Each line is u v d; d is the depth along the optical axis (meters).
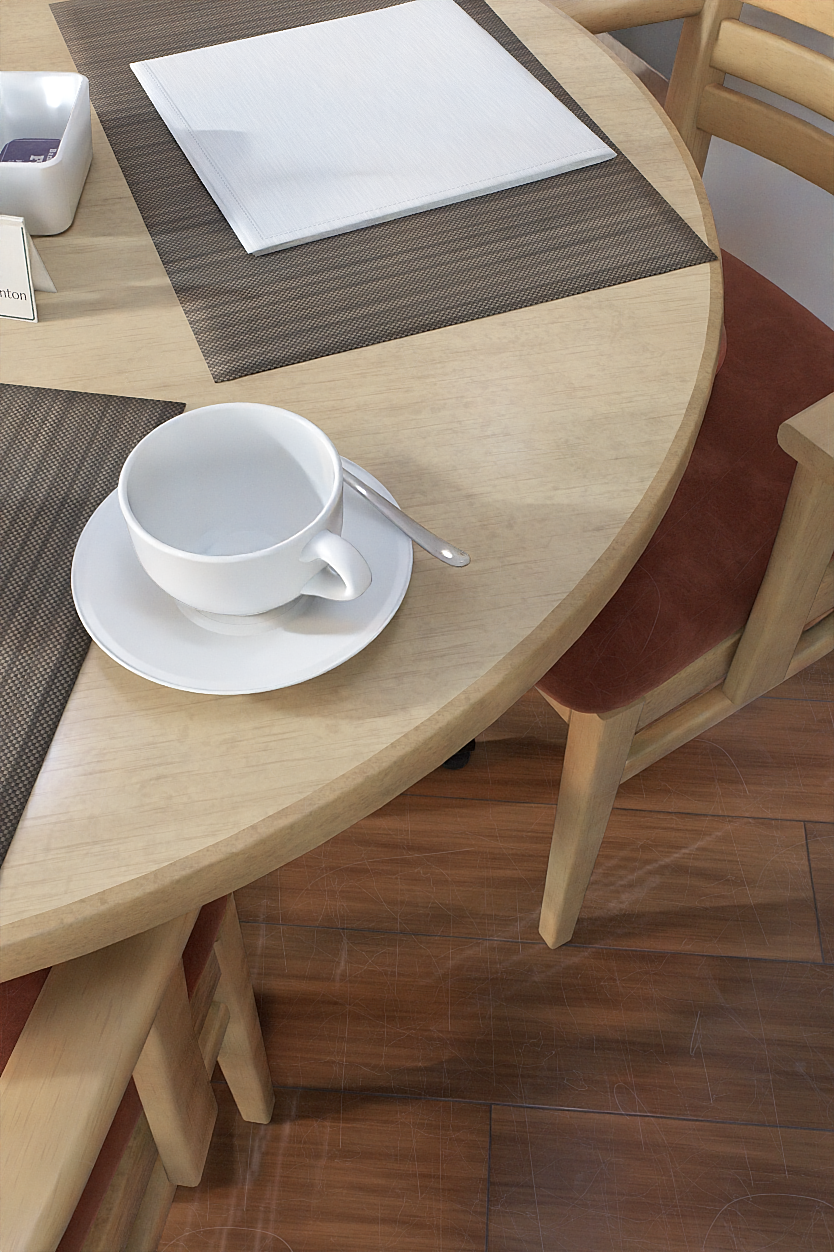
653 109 0.817
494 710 0.537
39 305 0.687
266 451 0.549
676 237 0.725
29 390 0.641
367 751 0.504
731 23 1.056
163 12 0.899
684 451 0.616
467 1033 1.161
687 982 1.192
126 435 0.619
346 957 1.207
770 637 0.889
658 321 0.678
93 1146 0.474
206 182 0.755
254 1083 1.013
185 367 0.654
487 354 0.661
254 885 1.255
